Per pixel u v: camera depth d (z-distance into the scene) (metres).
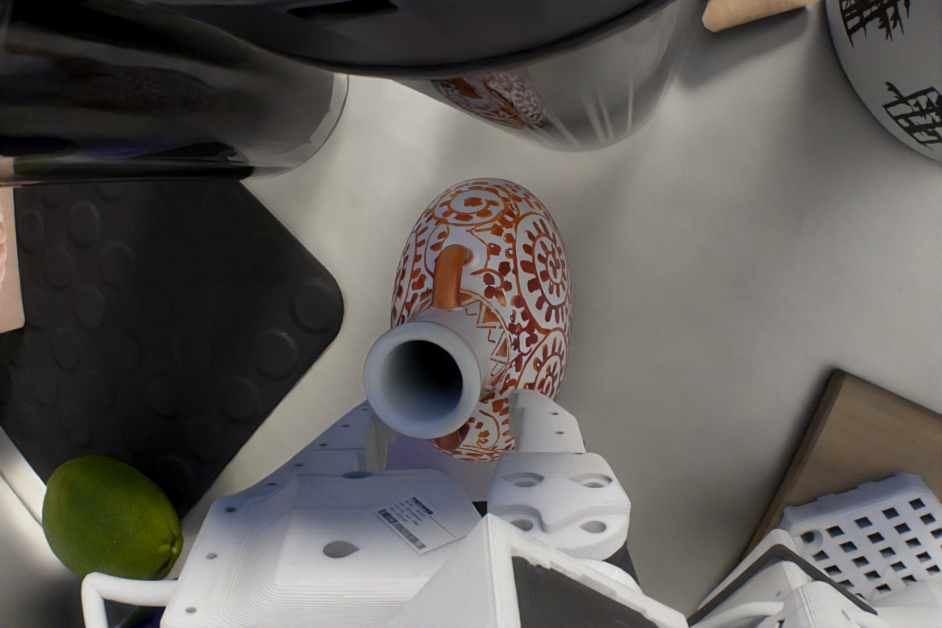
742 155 0.241
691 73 0.240
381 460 0.170
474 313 0.174
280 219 0.279
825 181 0.236
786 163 0.238
